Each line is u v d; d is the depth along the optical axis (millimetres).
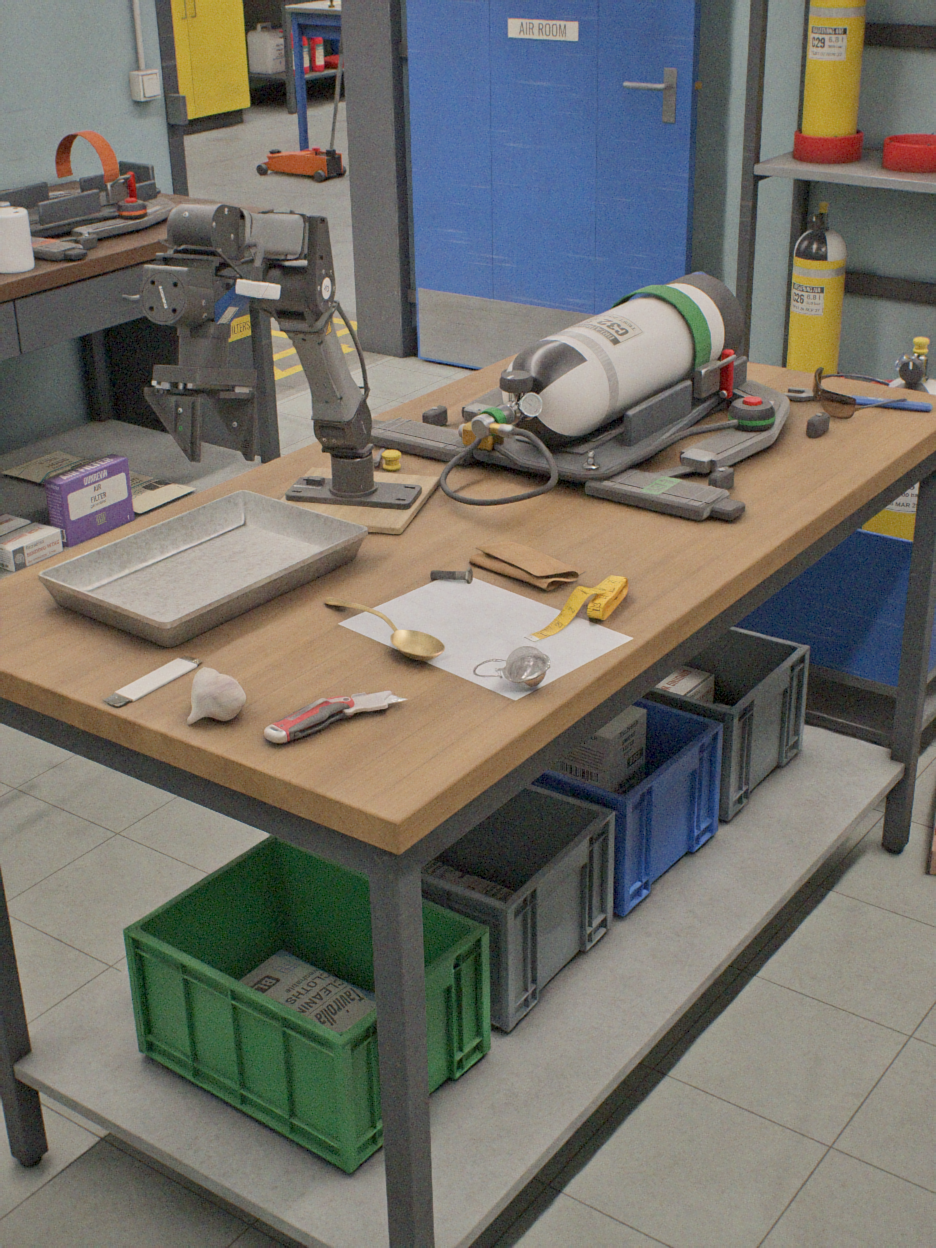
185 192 5003
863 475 2484
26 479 4466
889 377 5309
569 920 2497
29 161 4516
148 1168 2449
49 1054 2378
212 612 2032
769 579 2323
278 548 2269
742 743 2863
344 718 1846
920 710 3017
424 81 5579
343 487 2383
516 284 5676
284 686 1916
